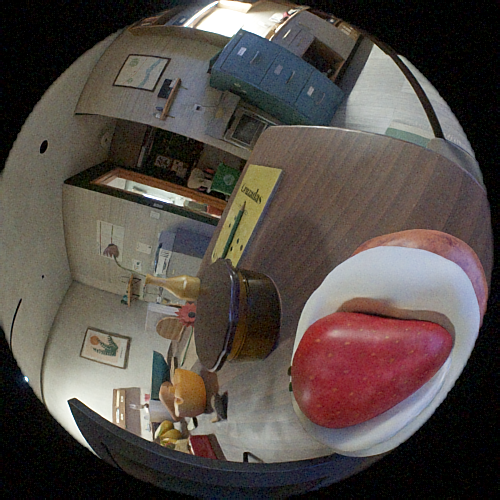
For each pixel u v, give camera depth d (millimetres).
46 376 847
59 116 738
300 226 155
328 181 133
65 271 1924
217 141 1643
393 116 611
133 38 607
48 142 791
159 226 2084
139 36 619
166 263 1923
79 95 830
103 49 487
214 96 1346
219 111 1218
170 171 3147
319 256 127
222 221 397
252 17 704
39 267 1205
